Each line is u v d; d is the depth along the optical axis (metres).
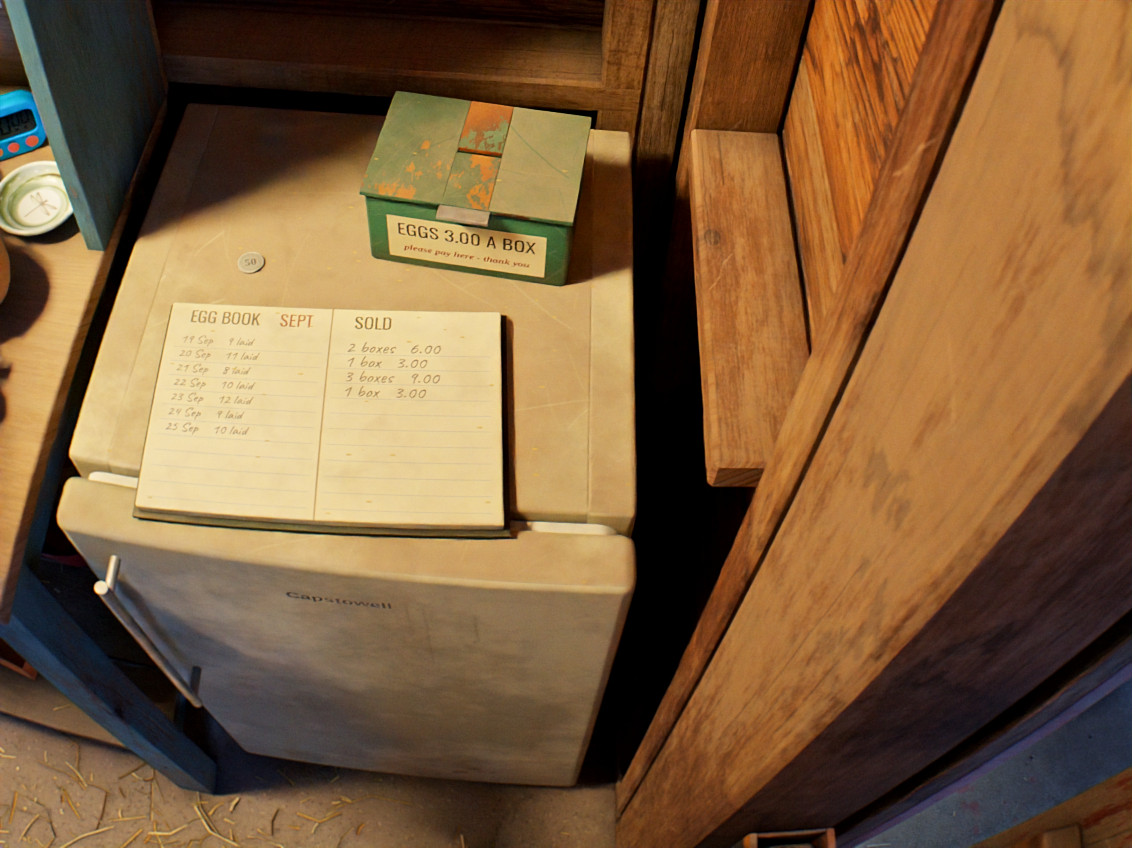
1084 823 0.436
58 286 0.935
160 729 1.075
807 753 0.511
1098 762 1.359
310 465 0.821
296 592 0.813
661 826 0.894
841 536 0.477
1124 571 0.355
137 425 0.841
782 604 0.569
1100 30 0.281
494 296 0.985
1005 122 0.344
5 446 0.801
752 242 1.007
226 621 0.878
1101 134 0.277
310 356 0.899
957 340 0.368
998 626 0.382
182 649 0.953
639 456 1.552
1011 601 0.364
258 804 1.252
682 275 1.273
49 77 0.833
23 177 1.008
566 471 0.858
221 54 1.135
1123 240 0.260
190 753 1.174
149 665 1.220
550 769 1.224
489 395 0.889
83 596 1.273
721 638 0.760
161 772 1.172
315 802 1.272
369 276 0.988
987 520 0.323
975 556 0.335
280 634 0.890
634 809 1.107
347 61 1.144
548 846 1.263
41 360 0.872
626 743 1.368
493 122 1.015
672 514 1.666
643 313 1.408
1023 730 0.520
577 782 1.348
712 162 1.080
